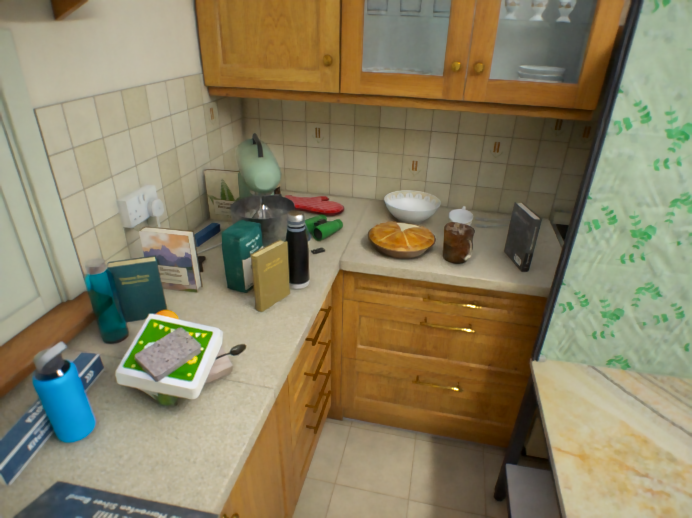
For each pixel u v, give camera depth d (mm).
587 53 1343
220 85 1646
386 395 1852
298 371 1339
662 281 1223
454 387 1750
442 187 1965
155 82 1395
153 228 1293
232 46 1570
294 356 1134
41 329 1048
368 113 1884
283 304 1298
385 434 1999
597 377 1353
